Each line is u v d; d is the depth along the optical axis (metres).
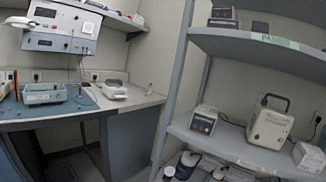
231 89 0.652
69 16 0.484
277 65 0.373
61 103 0.402
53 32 0.439
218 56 0.658
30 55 0.477
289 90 0.414
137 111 0.764
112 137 0.630
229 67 0.656
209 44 0.447
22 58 0.423
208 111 0.434
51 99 0.350
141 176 0.931
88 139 1.071
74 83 0.773
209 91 0.743
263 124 0.314
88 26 0.607
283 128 0.260
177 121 0.498
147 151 1.006
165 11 0.943
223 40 0.345
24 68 0.429
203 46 0.510
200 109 0.445
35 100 0.283
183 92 0.864
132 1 1.081
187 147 0.842
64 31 0.495
